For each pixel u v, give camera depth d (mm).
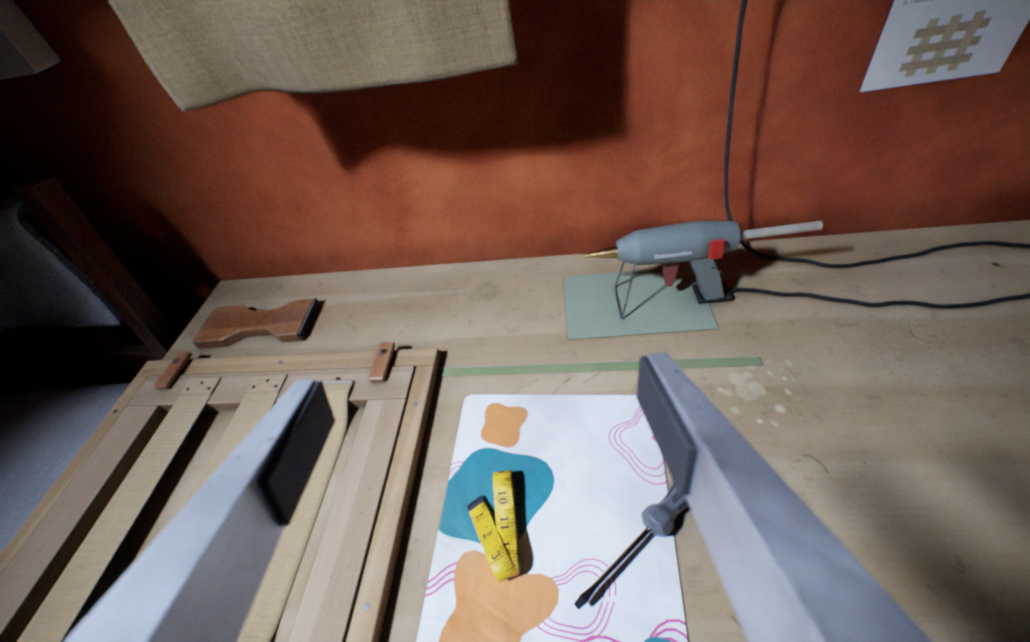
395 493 485
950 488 424
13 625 457
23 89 632
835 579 59
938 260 613
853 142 609
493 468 505
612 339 607
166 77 459
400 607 427
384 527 461
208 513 76
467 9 405
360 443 531
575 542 440
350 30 422
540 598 413
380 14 412
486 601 418
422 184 703
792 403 506
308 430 102
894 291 590
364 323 704
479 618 409
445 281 743
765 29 520
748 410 508
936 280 591
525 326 648
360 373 606
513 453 514
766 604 64
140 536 518
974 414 467
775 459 467
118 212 786
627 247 559
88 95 633
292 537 488
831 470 451
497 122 622
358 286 770
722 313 609
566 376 578
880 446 460
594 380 567
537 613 405
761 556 64
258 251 832
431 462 525
